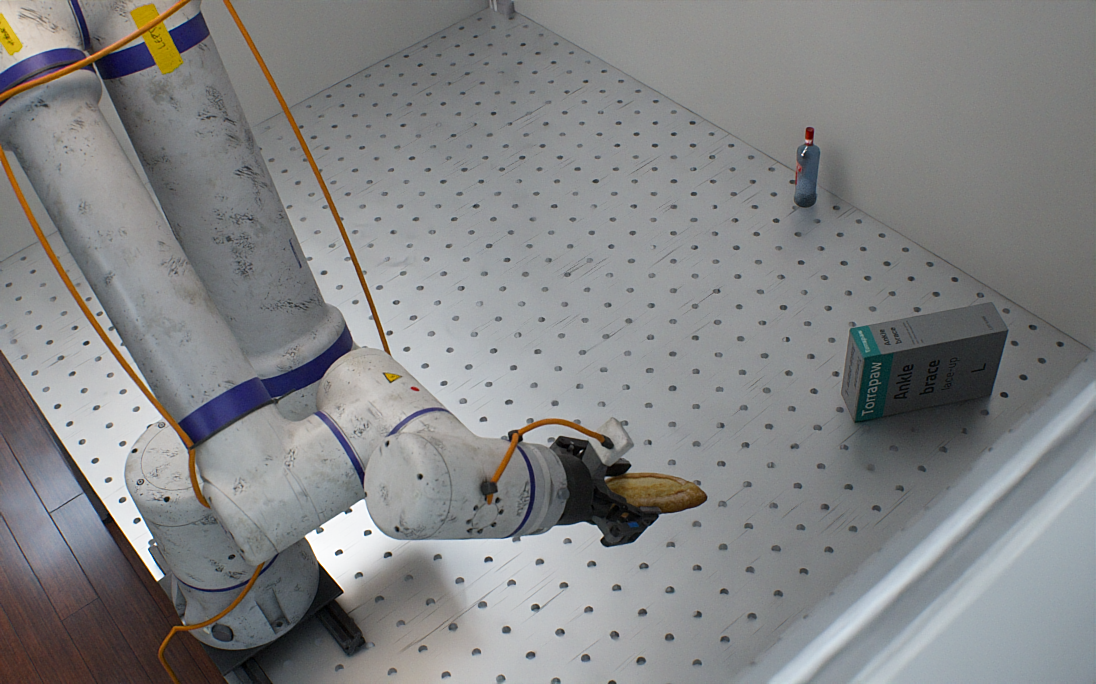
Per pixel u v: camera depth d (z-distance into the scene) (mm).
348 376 1232
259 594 1509
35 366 1999
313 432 1176
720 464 1739
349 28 2455
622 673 1512
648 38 2313
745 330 1908
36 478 2780
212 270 1359
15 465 2815
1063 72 1594
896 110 1889
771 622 1543
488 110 2390
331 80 2495
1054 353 1814
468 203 2191
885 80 1874
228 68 2316
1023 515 430
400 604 1613
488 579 1629
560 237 2103
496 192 2208
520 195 2194
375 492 1122
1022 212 1785
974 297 1912
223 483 1140
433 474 1081
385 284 2060
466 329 1966
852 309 1919
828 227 2059
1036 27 1591
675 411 1805
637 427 1790
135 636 2455
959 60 1732
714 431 1772
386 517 1107
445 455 1103
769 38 2039
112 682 2382
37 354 2019
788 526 1643
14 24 1139
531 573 1629
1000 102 1711
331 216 2202
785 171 2175
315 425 1183
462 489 1103
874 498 1662
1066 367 1792
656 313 1952
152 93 1253
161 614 2488
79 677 2395
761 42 2061
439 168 2272
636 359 1886
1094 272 1730
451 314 1994
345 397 1214
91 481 1811
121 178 1164
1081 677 731
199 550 1414
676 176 2192
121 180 1163
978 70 1713
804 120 2078
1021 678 573
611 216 2130
